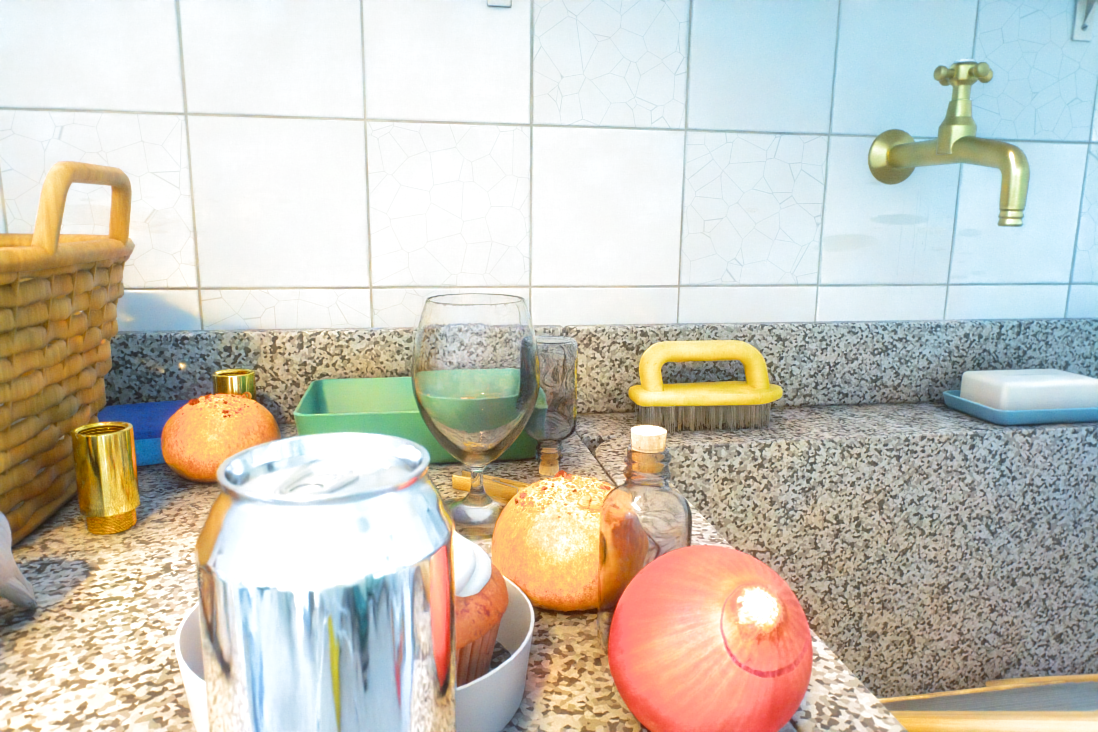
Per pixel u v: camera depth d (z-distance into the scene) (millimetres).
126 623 361
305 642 178
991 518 718
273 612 176
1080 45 798
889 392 800
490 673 275
